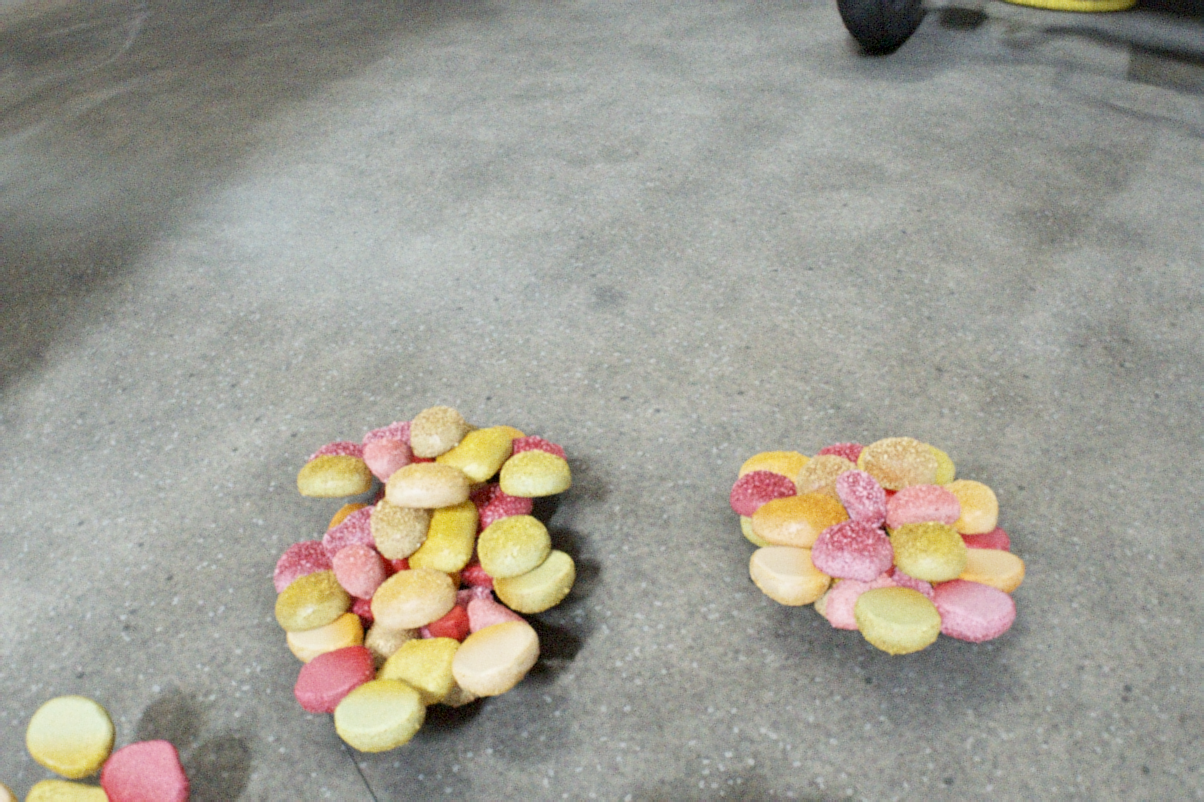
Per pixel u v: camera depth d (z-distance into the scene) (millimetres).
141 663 317
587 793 267
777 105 642
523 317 462
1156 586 297
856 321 434
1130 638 283
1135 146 560
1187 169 532
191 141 707
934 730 269
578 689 296
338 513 350
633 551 339
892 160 562
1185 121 588
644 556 337
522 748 281
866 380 400
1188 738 252
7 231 622
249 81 807
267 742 289
